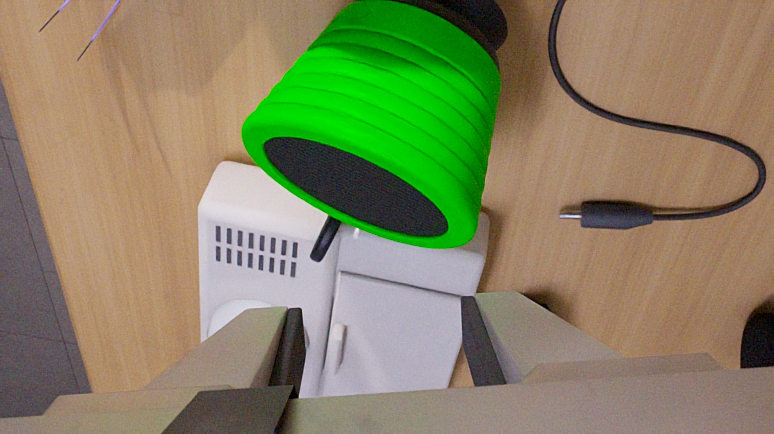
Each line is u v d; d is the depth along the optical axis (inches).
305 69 11.19
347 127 10.32
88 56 15.07
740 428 2.02
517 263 16.89
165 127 15.91
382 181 11.26
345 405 2.26
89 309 20.03
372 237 15.06
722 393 2.20
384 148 10.29
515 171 15.35
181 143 16.11
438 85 10.92
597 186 15.29
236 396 2.26
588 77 13.82
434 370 17.05
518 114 14.51
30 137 16.60
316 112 10.48
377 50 10.98
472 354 4.35
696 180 14.87
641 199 15.34
